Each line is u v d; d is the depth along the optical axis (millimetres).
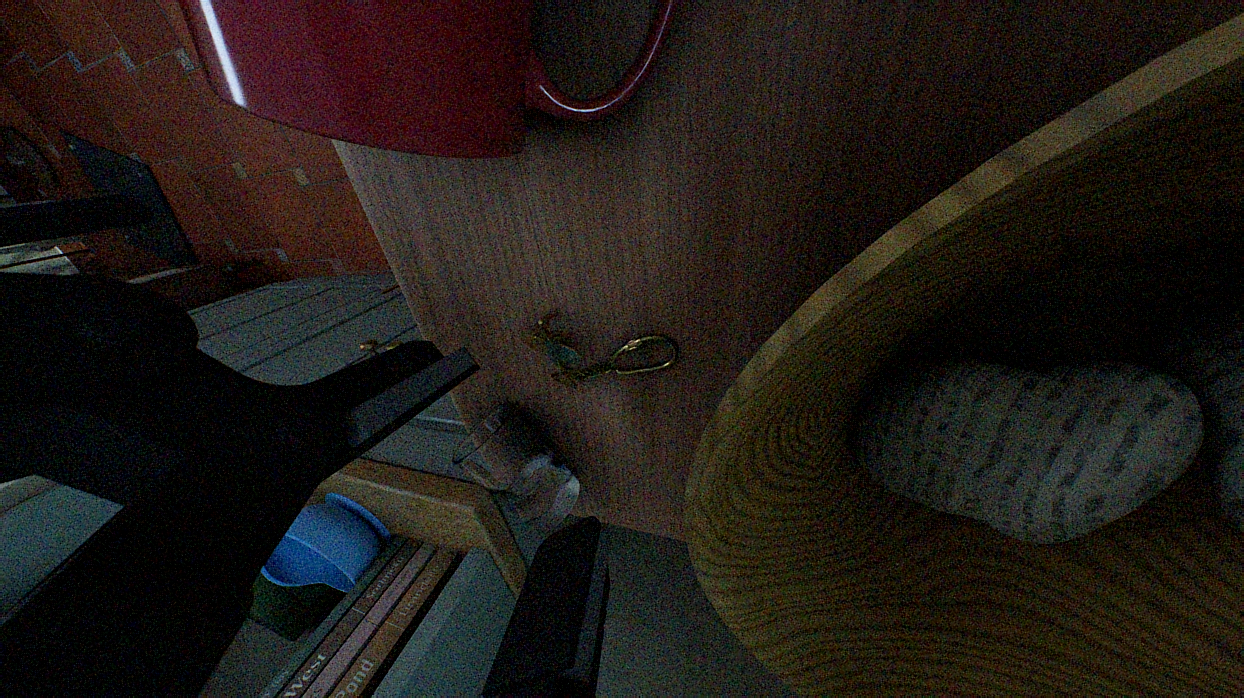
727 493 114
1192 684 122
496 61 90
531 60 103
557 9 118
